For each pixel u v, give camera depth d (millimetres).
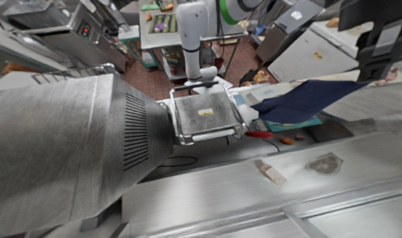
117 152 165
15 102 185
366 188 250
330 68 1089
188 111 379
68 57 1361
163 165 496
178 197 260
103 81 202
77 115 169
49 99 186
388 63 106
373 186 252
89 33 1354
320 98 184
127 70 2034
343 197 237
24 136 156
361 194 236
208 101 395
